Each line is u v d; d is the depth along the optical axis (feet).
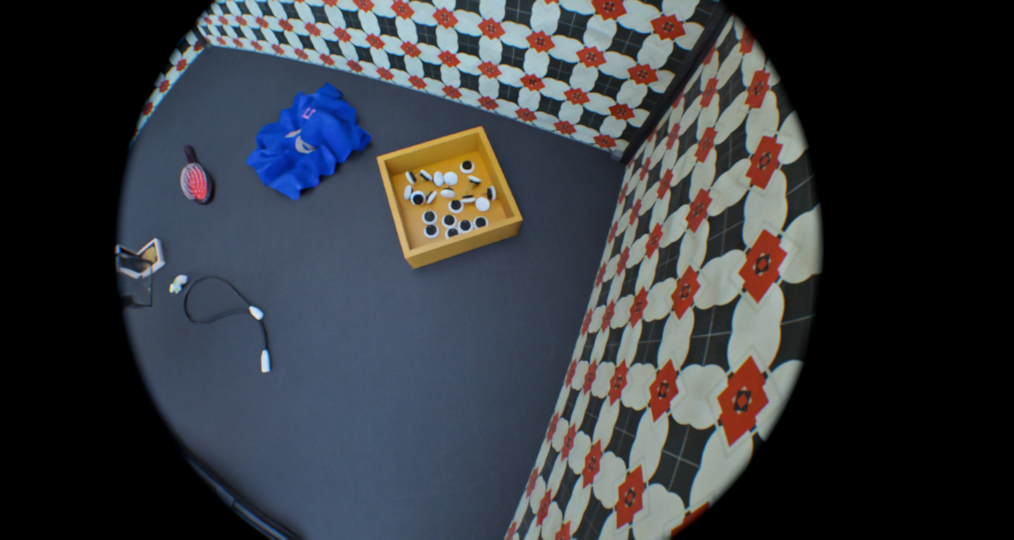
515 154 2.257
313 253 2.039
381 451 1.643
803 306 0.452
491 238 1.945
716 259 0.798
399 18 1.896
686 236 1.013
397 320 1.883
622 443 0.890
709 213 0.912
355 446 1.652
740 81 0.916
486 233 1.829
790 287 0.504
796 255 0.511
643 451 0.770
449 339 1.840
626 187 2.011
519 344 1.821
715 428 0.561
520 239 2.038
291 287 1.965
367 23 2.022
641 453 0.775
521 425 1.676
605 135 2.125
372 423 1.693
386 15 1.907
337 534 1.485
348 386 1.762
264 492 1.553
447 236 1.990
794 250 0.521
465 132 2.036
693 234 0.970
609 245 1.916
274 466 1.608
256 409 1.716
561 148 2.266
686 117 1.351
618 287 1.490
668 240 1.141
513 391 1.737
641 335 1.073
